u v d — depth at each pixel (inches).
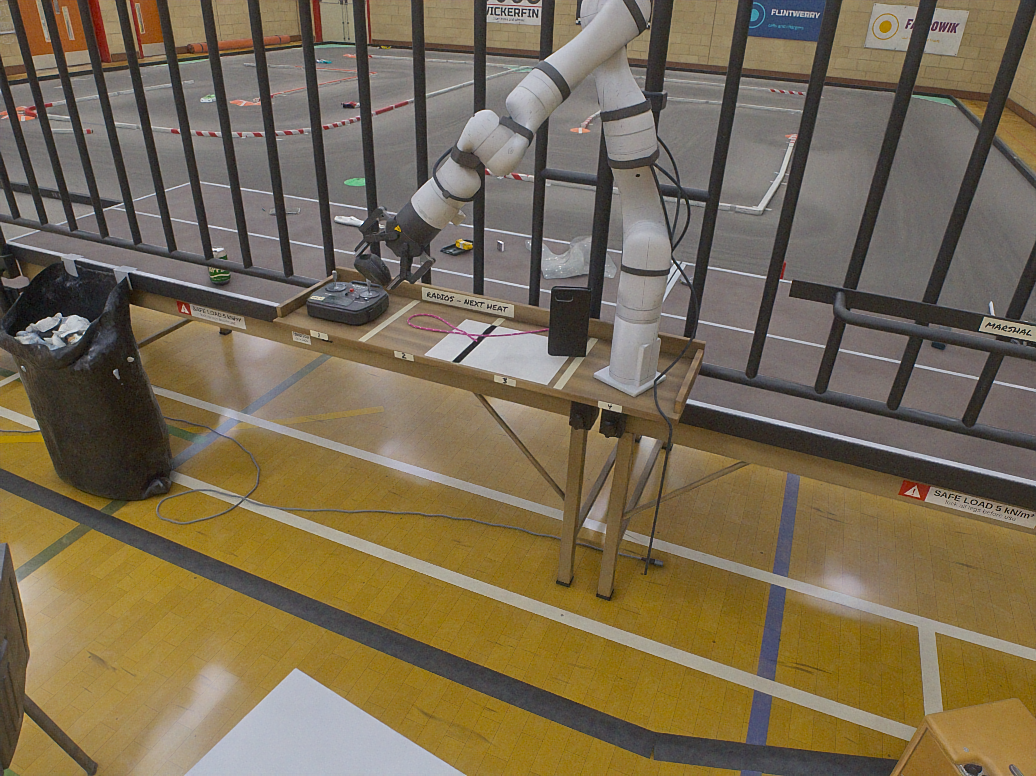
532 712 73.04
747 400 68.95
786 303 90.32
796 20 568.64
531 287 67.31
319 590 86.48
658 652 80.17
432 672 76.87
